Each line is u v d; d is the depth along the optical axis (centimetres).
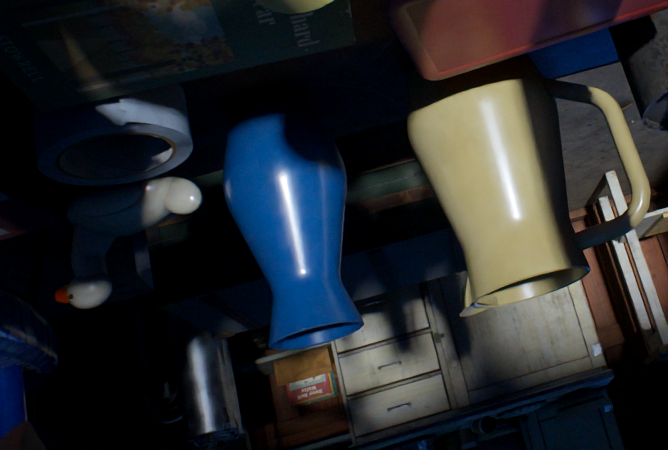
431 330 368.1
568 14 62.0
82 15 52.9
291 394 390.1
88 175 69.8
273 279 70.2
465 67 65.0
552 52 84.0
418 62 62.1
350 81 77.8
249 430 419.5
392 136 224.8
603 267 439.7
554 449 375.6
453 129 70.6
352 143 224.0
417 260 236.5
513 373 360.1
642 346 420.9
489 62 65.3
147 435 419.4
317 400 402.8
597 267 443.9
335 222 72.2
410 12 55.7
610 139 359.5
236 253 213.3
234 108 74.8
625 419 419.6
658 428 407.5
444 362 363.4
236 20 58.2
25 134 70.1
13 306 138.1
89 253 75.6
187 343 281.1
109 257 322.2
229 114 75.9
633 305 420.4
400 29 57.1
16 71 56.2
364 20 69.0
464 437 360.1
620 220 69.6
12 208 76.3
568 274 74.6
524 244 68.0
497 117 70.3
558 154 73.0
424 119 72.1
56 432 420.6
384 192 219.4
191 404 274.8
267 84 74.0
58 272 321.5
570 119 325.3
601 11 63.0
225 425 274.6
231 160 72.1
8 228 79.9
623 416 418.4
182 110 68.6
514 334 365.7
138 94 64.6
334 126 85.5
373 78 78.5
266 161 70.5
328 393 390.0
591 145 359.7
